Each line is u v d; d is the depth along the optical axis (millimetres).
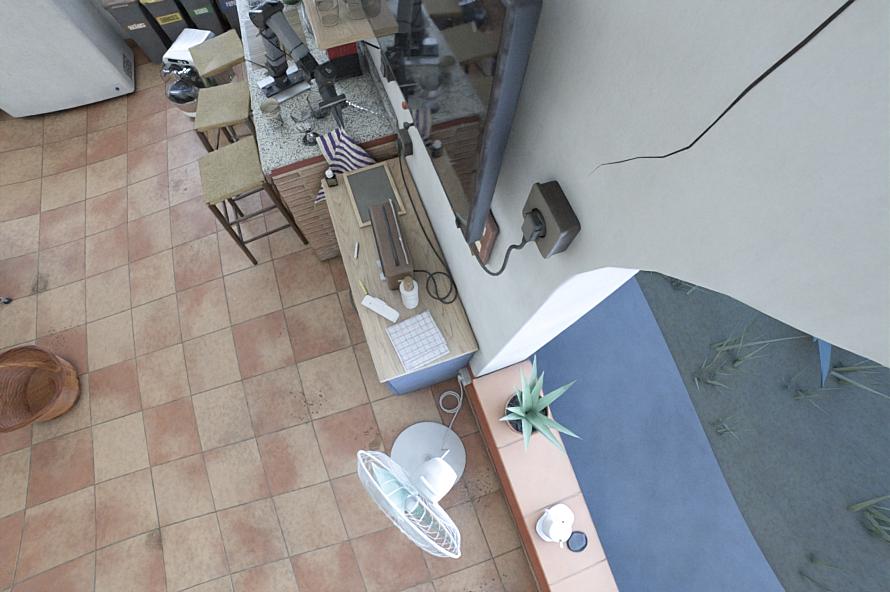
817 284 205
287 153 1477
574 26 341
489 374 1632
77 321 2151
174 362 2092
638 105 304
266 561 1765
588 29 324
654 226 339
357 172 1557
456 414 2048
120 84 2654
